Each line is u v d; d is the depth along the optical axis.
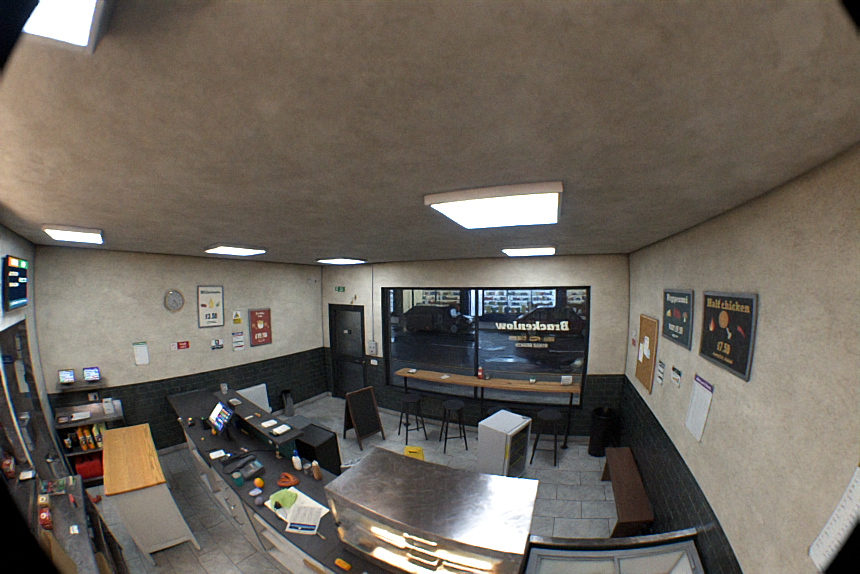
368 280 4.980
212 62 0.275
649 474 1.660
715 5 0.115
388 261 4.764
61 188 0.309
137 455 1.023
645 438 2.022
